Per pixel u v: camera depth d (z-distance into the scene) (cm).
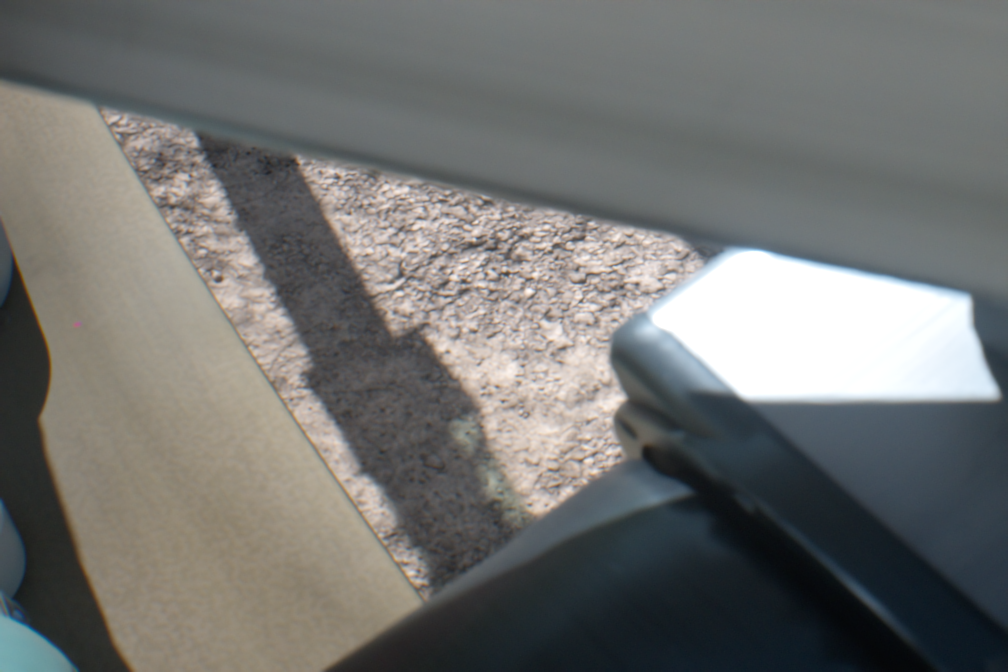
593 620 14.6
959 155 9.2
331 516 53.2
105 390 56.0
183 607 49.7
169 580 50.4
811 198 9.6
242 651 48.8
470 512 139.5
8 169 63.5
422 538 136.9
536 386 150.7
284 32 9.7
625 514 15.7
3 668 24.5
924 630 13.6
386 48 9.6
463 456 144.0
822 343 15.8
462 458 143.8
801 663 13.9
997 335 15.1
